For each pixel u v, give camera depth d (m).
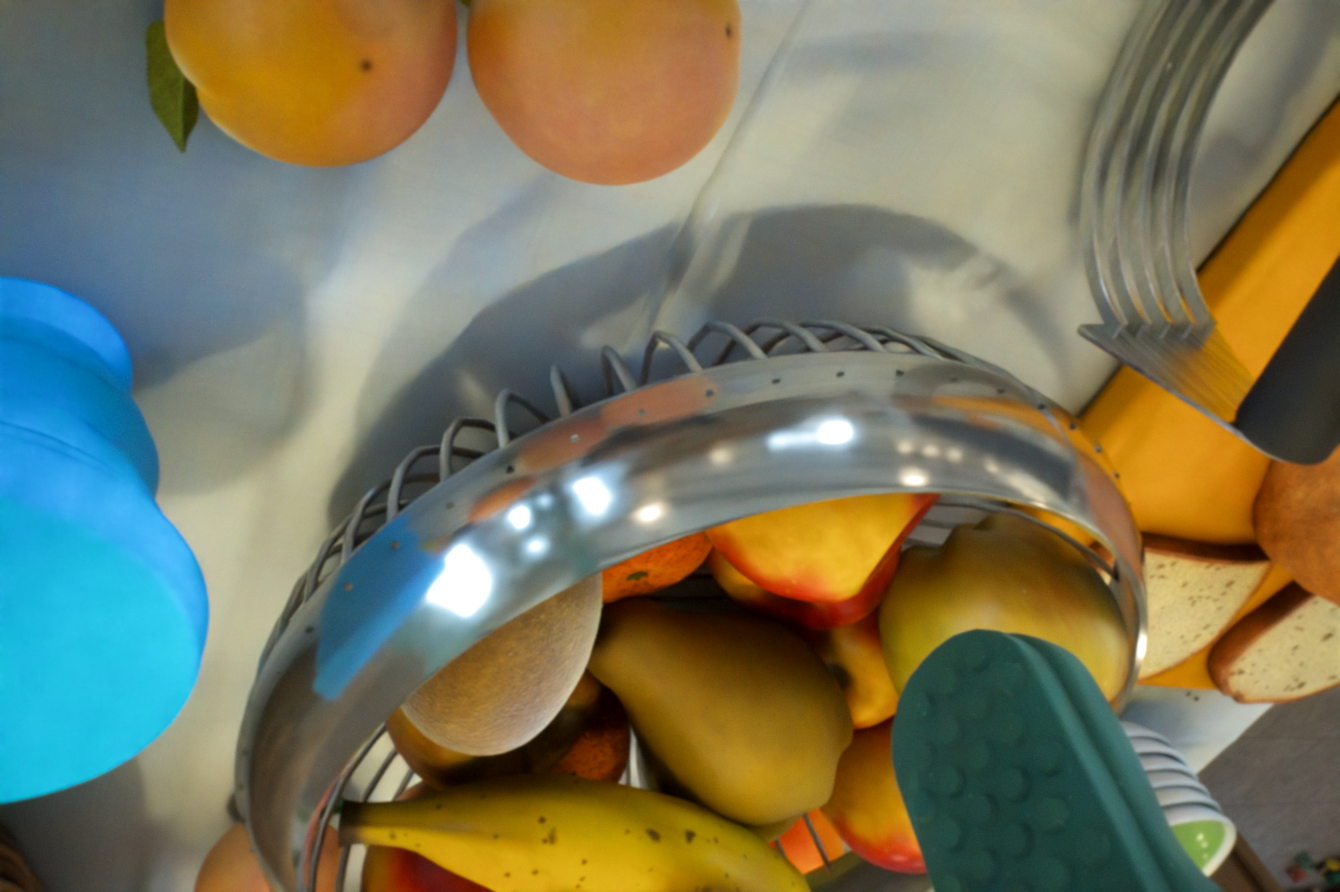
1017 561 0.270
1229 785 2.846
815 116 0.256
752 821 0.283
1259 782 2.904
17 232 0.219
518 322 0.270
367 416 0.276
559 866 0.249
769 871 0.280
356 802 0.257
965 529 0.303
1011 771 0.087
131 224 0.225
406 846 0.255
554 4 0.176
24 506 0.155
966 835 0.090
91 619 0.173
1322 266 0.317
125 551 0.166
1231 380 0.268
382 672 0.204
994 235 0.297
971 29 0.252
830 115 0.257
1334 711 2.713
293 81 0.165
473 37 0.191
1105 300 0.276
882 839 0.323
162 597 0.175
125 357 0.237
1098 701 0.090
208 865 0.343
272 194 0.229
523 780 0.258
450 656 0.199
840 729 0.288
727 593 0.293
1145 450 0.354
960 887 0.088
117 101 0.208
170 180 0.221
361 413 0.275
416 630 0.202
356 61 0.165
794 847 0.437
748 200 0.266
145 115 0.211
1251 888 2.172
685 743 0.271
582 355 0.283
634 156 0.190
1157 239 0.290
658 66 0.177
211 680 0.324
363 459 0.285
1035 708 0.088
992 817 0.088
